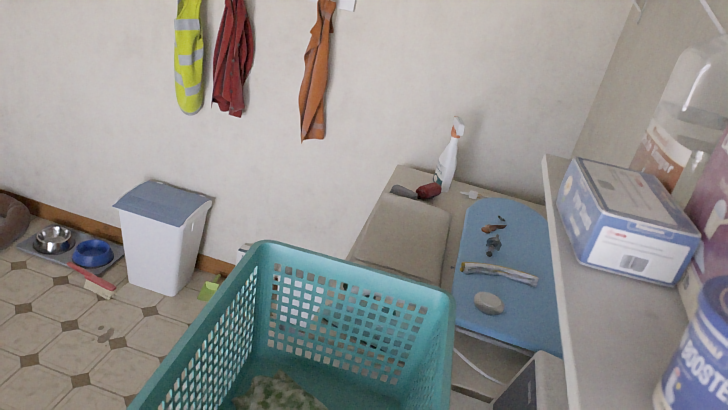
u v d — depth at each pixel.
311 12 2.221
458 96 2.207
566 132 2.161
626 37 1.883
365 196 2.486
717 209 0.588
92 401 2.080
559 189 0.770
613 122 1.722
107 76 2.572
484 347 1.357
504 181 2.299
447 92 2.211
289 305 1.128
